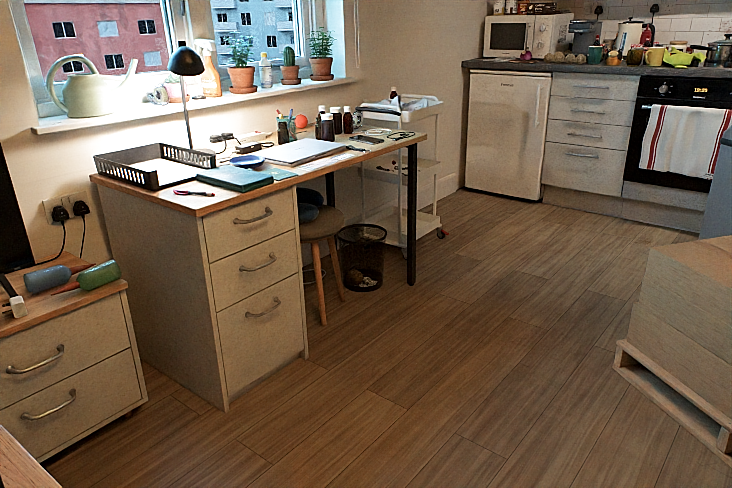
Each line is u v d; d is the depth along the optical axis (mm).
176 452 1732
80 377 1675
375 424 1821
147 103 2197
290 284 1993
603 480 1598
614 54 3184
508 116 3649
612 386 1978
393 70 3182
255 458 1699
